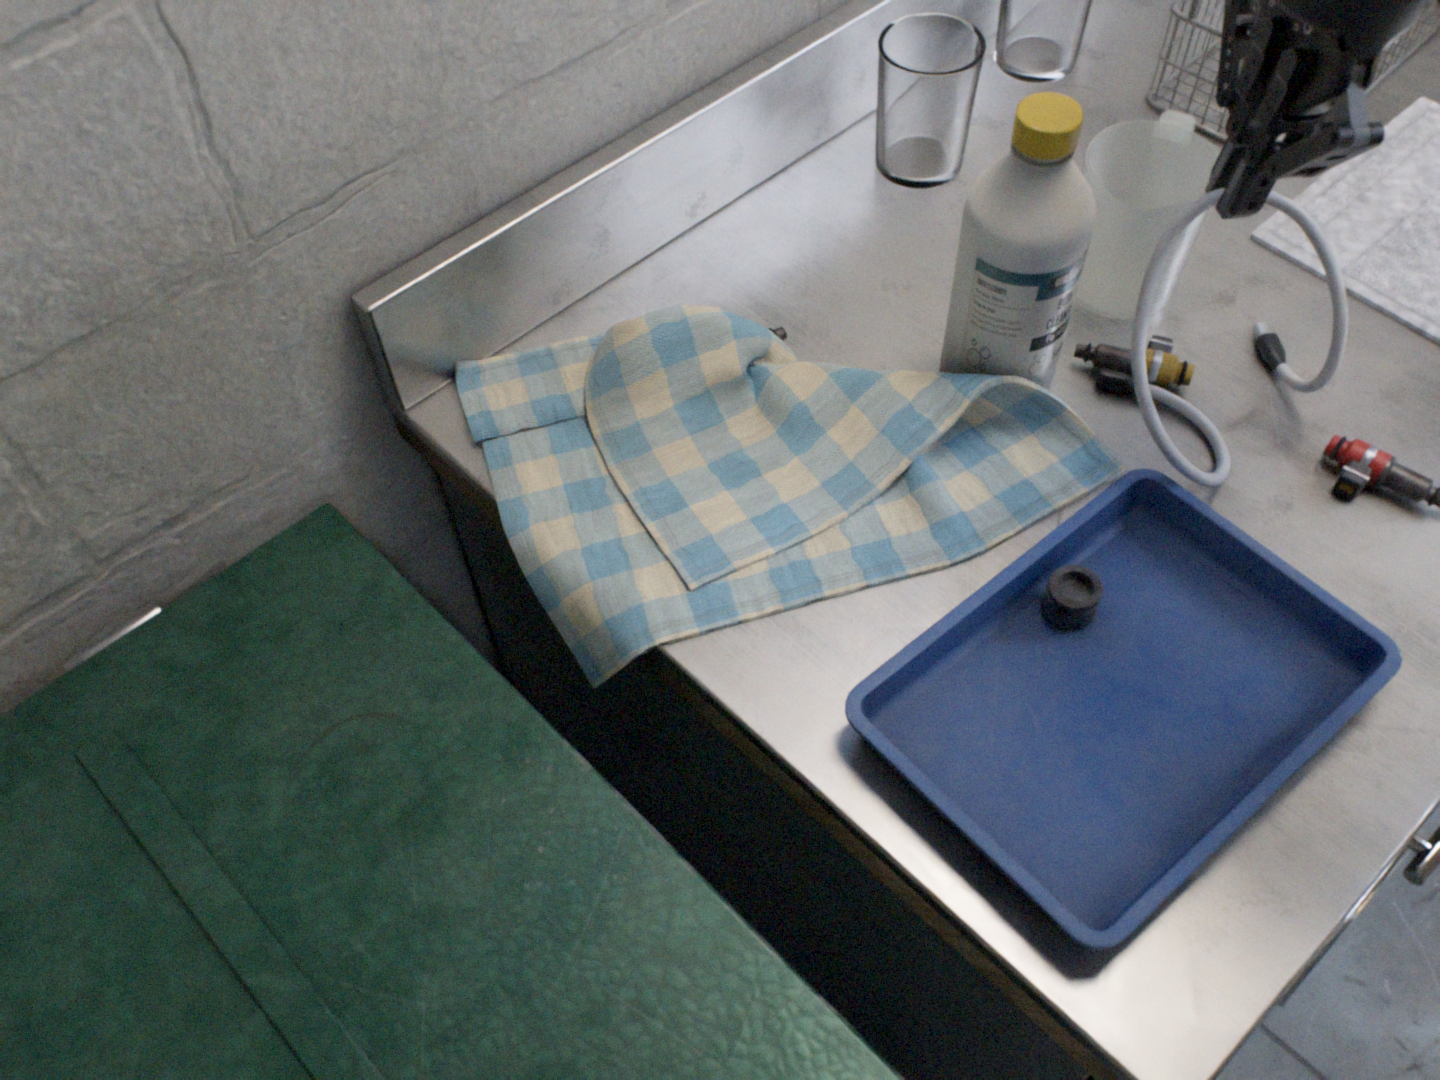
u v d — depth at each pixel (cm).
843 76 94.3
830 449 79.1
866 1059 59.8
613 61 80.5
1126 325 86.0
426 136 73.9
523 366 84.6
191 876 65.4
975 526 76.3
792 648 72.4
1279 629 71.8
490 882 65.1
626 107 83.7
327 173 70.7
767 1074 59.5
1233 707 69.1
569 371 83.4
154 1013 61.8
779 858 83.8
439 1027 61.1
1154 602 73.0
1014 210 69.2
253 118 65.5
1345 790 66.6
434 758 69.2
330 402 81.2
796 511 77.0
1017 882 61.3
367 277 77.1
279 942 63.5
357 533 78.0
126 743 70.1
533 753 69.2
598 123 82.8
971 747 68.2
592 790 67.9
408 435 85.5
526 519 77.6
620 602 73.9
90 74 58.5
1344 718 65.7
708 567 74.8
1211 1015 60.4
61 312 64.6
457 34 71.1
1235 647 71.2
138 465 73.7
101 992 62.5
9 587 72.5
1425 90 99.5
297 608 74.9
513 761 68.9
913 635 72.7
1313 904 63.3
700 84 87.3
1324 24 59.3
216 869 65.6
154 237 65.7
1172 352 84.5
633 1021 61.0
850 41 92.3
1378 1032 146.4
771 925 96.0
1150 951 62.2
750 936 63.2
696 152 87.9
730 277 89.6
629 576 74.9
